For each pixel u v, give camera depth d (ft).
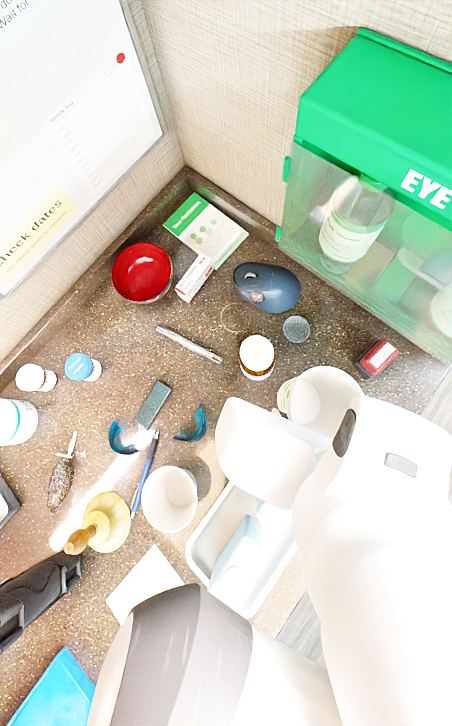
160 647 0.647
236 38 1.528
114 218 2.602
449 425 4.692
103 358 2.624
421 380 2.297
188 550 2.076
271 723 0.604
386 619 0.584
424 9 0.984
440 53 1.039
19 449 2.483
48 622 2.122
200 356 2.535
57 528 2.285
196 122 2.288
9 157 1.663
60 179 1.963
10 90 1.497
